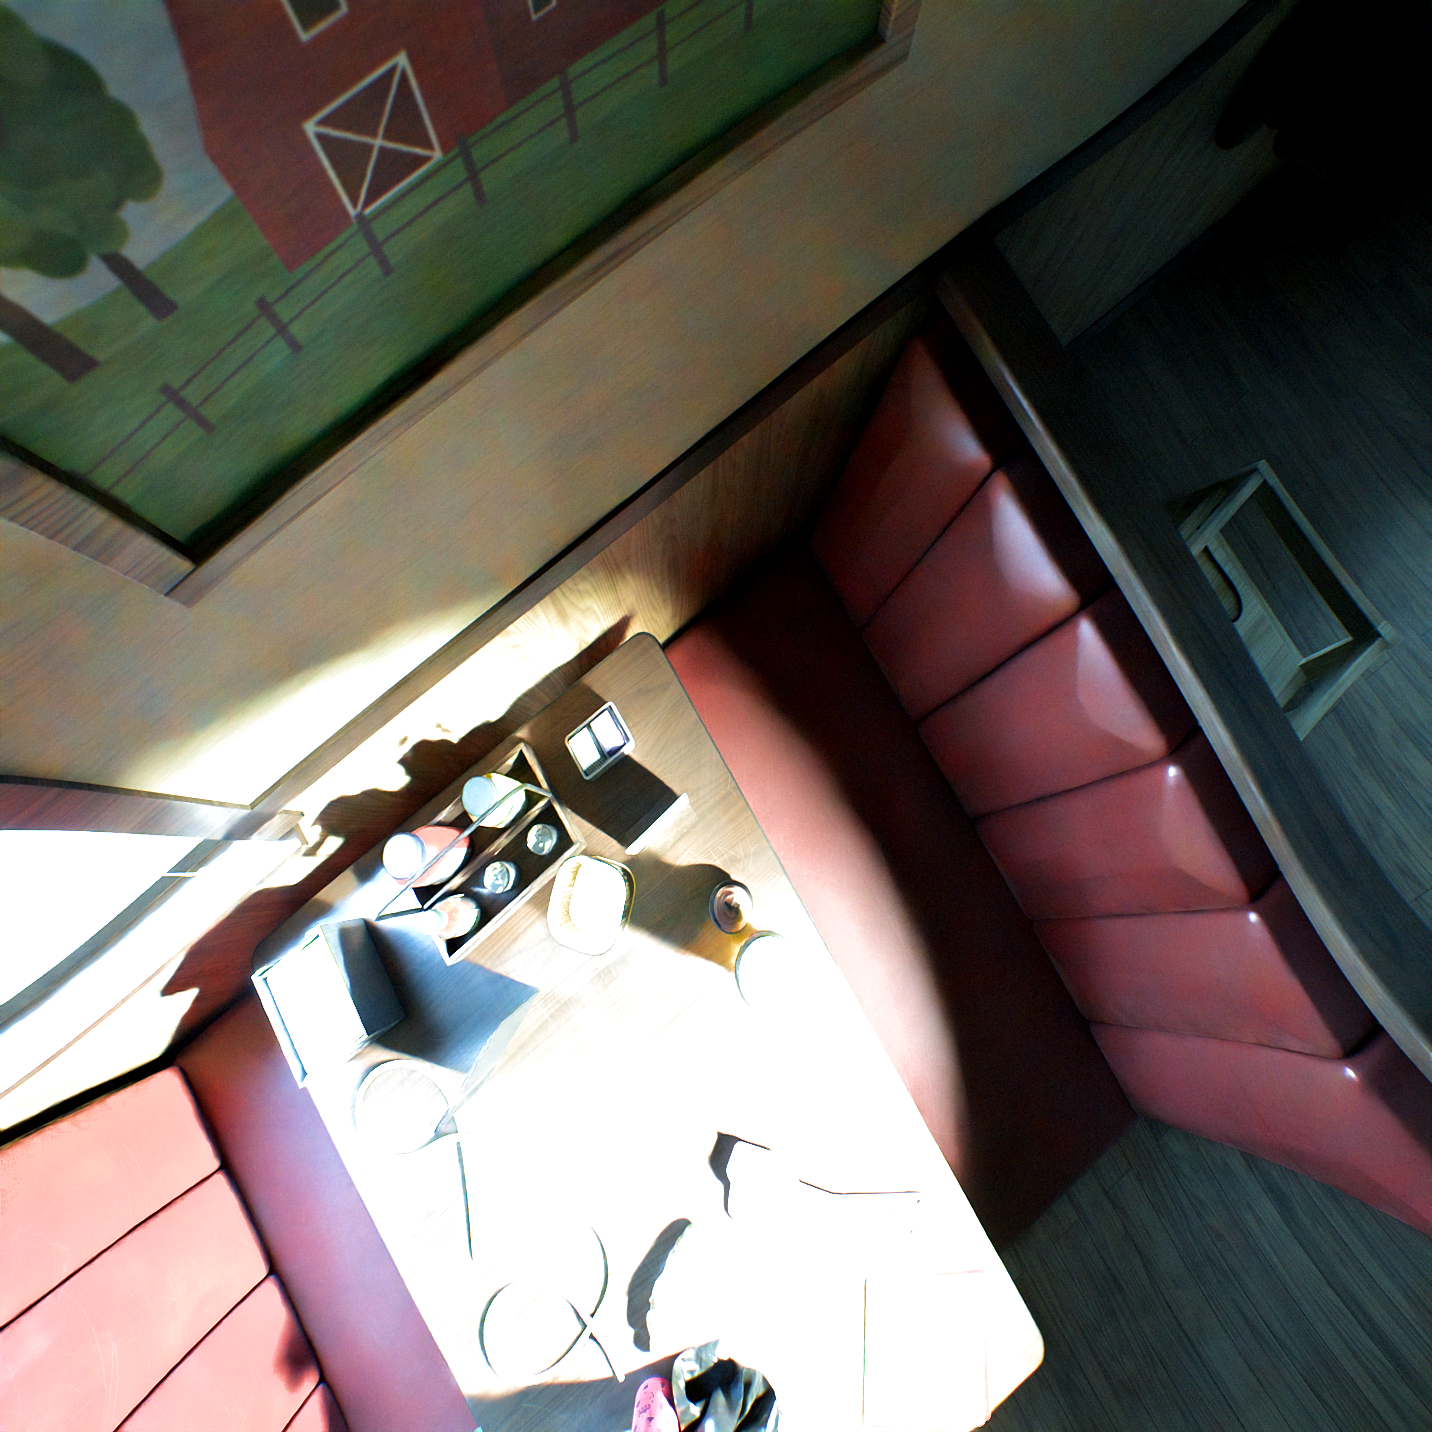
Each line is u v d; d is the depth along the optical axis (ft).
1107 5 2.478
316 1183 4.663
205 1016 4.830
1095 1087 4.742
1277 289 6.993
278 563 1.950
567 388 2.206
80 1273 3.778
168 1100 4.485
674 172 1.732
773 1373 3.661
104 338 1.152
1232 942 3.214
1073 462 3.097
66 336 1.120
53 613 1.549
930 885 4.873
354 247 1.339
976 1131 4.705
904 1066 4.770
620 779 4.001
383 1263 4.607
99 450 1.289
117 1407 3.692
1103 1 2.441
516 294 1.697
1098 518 3.078
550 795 3.765
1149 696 3.175
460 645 3.021
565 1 1.228
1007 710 3.931
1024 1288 5.979
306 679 2.494
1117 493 3.082
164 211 1.073
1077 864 3.987
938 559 3.904
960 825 4.949
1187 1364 5.910
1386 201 6.713
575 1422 3.633
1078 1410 5.868
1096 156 3.399
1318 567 4.303
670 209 1.763
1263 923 3.064
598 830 3.971
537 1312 3.697
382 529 2.142
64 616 1.574
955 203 2.925
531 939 3.908
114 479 1.353
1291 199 7.096
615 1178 3.773
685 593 4.655
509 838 3.876
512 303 1.695
